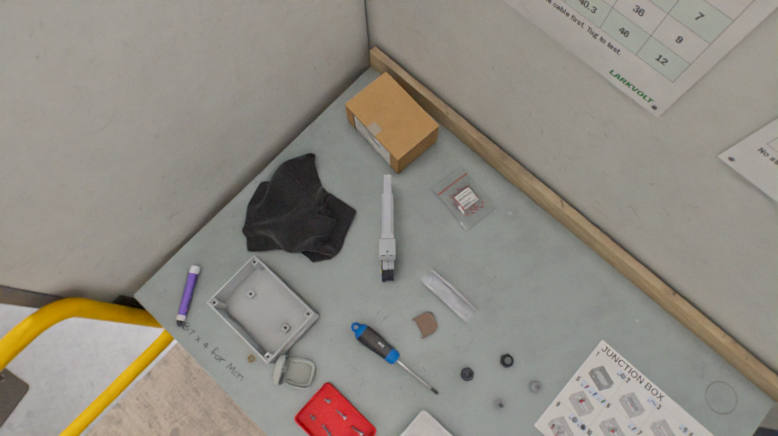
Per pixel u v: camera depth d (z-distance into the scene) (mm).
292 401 994
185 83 768
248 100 927
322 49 1003
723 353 996
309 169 1103
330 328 1028
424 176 1106
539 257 1064
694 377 1006
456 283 1050
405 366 999
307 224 1048
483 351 1017
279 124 1075
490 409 991
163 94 748
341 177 1106
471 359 1014
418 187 1100
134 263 1008
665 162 734
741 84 550
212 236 1073
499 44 804
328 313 1035
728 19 502
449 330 1027
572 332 1027
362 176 1106
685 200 767
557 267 1059
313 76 1048
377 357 1014
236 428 1788
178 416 1797
